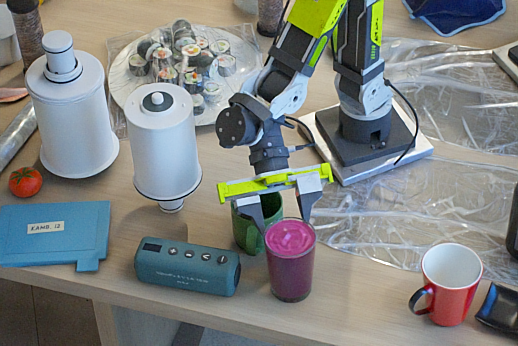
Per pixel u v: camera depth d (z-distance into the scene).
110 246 2.065
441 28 2.436
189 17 2.496
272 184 1.920
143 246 1.975
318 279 1.998
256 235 1.975
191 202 2.130
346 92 2.098
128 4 2.533
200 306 1.968
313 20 1.877
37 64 2.080
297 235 1.898
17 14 2.254
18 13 2.245
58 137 2.091
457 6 2.428
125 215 2.114
